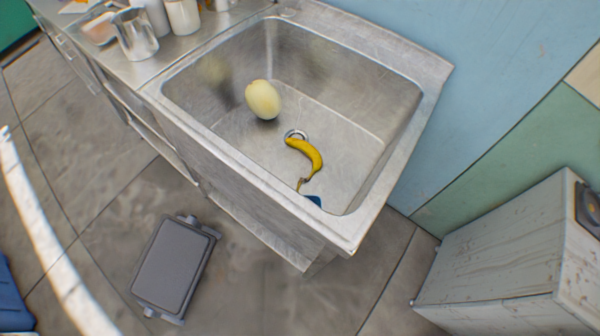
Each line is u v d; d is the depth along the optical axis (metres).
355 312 1.109
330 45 0.750
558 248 0.440
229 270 1.189
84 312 1.003
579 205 0.468
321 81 0.884
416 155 1.003
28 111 1.674
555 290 0.383
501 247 0.683
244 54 0.819
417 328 1.064
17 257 1.083
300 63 0.883
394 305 1.125
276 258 1.230
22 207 1.245
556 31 0.388
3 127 1.579
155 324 1.025
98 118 1.636
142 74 0.631
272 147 0.859
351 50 0.716
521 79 0.524
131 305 1.057
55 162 1.432
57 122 1.612
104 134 1.563
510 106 0.596
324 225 0.443
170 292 1.004
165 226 1.118
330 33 0.747
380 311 1.111
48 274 1.068
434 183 1.040
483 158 0.781
